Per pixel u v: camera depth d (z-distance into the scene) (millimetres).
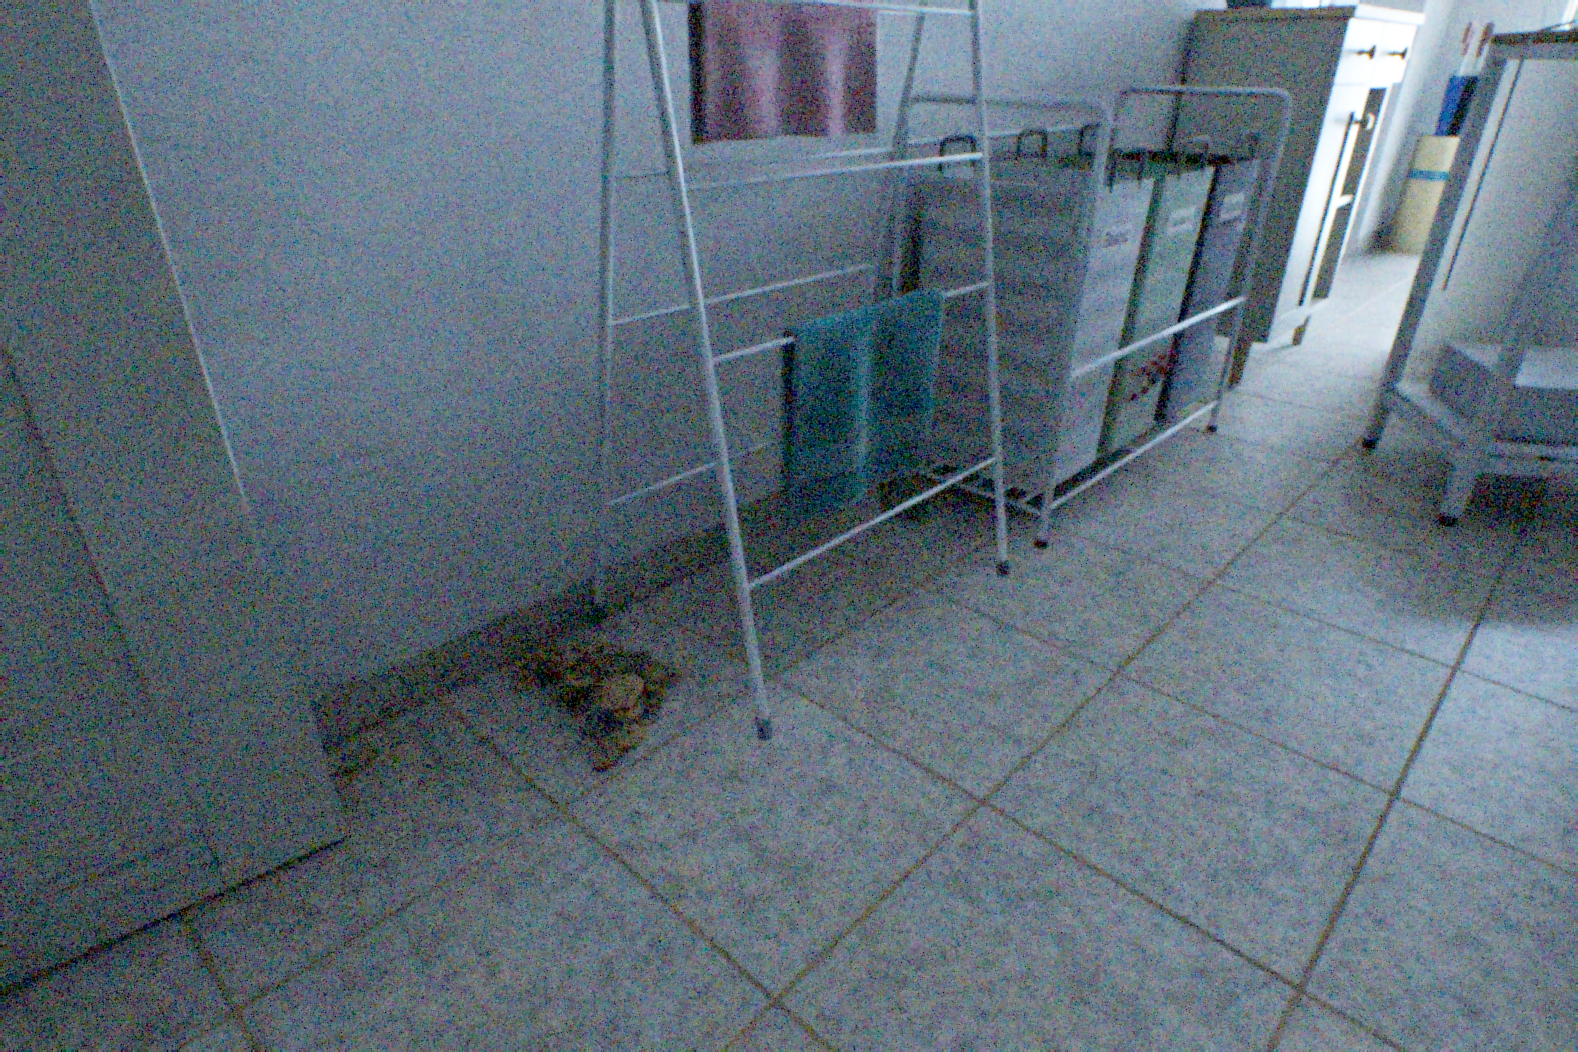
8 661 706
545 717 1139
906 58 1443
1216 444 1967
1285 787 1035
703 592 1409
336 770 1053
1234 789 1032
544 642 1274
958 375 1575
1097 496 1728
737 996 801
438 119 949
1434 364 2500
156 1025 774
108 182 636
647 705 1139
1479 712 1157
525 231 1062
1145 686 1204
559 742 1098
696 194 1227
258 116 831
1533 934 862
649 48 825
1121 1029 775
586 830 974
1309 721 1139
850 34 1098
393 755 1076
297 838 917
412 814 992
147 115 773
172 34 767
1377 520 1643
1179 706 1165
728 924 867
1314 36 1953
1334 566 1491
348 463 998
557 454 1199
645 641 1289
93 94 614
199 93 794
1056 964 830
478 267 1034
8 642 702
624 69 1087
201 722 814
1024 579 1449
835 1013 787
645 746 1092
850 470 1134
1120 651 1273
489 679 1209
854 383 1092
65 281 641
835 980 815
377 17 876
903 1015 785
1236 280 2227
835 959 834
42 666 722
